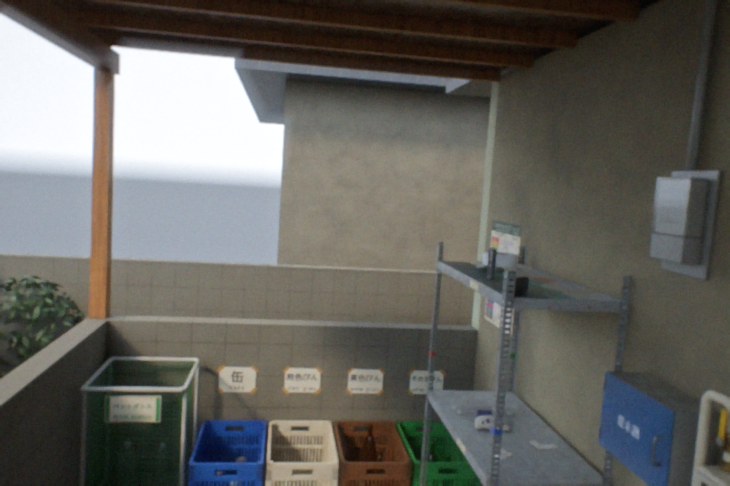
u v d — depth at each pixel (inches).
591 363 93.04
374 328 142.25
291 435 140.72
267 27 112.18
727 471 59.61
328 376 141.97
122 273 197.72
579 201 99.24
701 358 69.38
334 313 208.71
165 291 200.18
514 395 117.87
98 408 130.66
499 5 82.60
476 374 145.42
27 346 156.89
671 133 76.69
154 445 138.14
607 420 77.48
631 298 83.41
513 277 79.28
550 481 83.77
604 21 98.05
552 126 110.73
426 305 212.90
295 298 206.31
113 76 131.26
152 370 136.28
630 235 84.38
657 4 81.18
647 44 82.87
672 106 76.80
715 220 68.10
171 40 128.68
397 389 144.62
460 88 171.15
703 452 63.47
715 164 68.69
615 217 88.36
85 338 119.16
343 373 142.39
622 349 82.49
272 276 204.45
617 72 89.94
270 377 140.12
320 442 141.97
